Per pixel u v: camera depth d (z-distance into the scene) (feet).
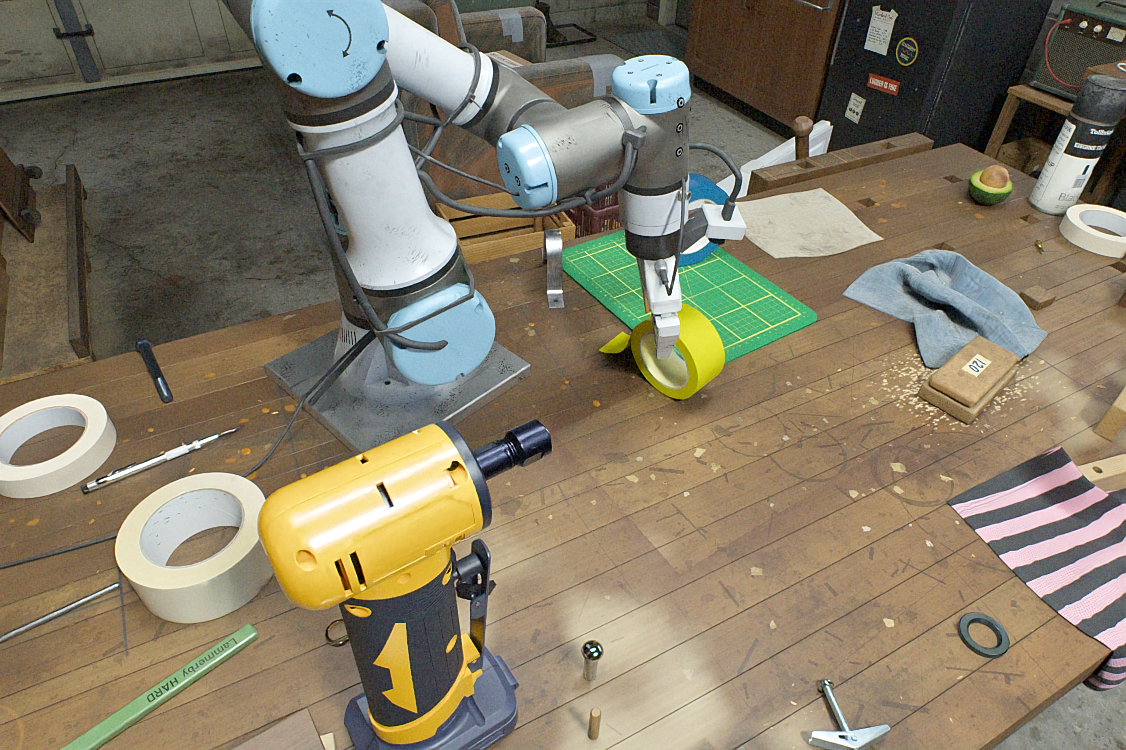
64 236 8.312
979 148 9.795
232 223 8.999
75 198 8.545
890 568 2.075
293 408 2.492
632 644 1.877
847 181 3.939
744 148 11.134
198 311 7.623
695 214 2.234
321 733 1.684
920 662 1.861
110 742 1.650
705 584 2.019
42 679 1.754
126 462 2.285
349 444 2.328
